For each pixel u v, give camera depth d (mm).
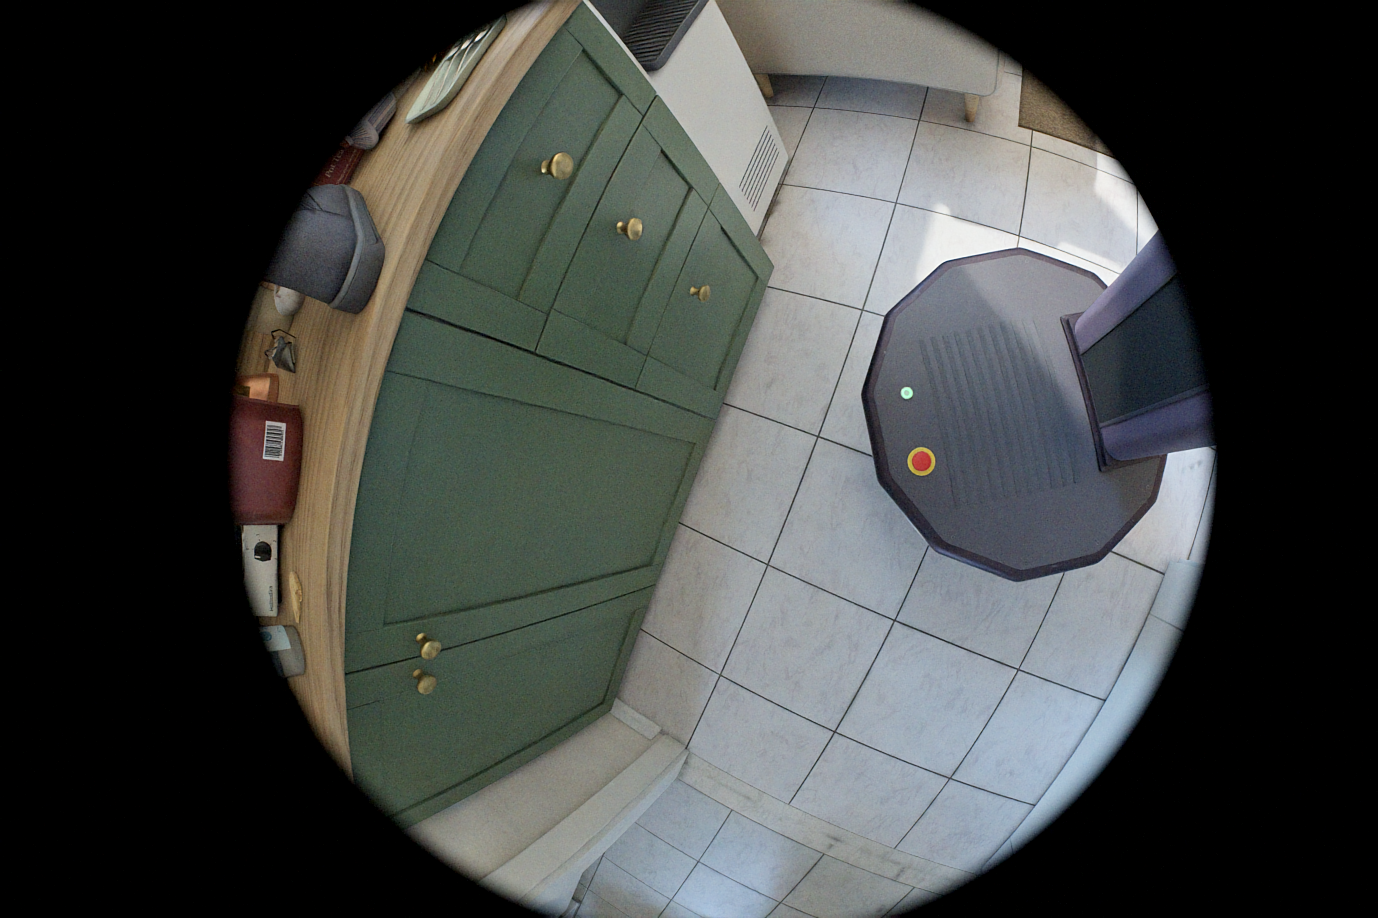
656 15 559
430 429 416
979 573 862
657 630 1146
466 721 588
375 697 408
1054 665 766
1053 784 700
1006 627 824
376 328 301
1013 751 771
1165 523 688
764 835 975
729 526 1093
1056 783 691
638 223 528
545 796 747
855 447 992
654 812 1107
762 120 894
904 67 776
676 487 993
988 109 885
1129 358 437
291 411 342
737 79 747
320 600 313
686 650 1110
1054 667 765
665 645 1134
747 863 981
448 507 469
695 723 1083
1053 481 611
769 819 976
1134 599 704
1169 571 655
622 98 438
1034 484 625
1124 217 740
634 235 533
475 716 607
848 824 896
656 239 626
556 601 717
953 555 673
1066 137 792
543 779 794
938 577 897
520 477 564
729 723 1047
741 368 1113
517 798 708
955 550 670
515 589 622
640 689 1154
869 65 818
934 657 880
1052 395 621
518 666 681
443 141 290
